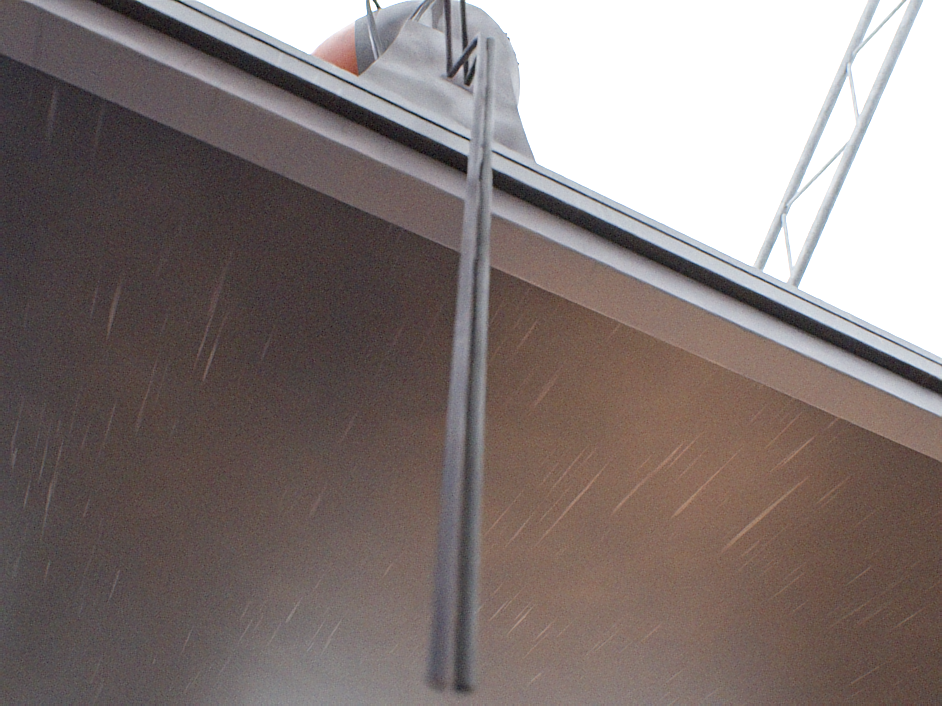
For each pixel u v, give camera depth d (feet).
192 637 2.734
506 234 1.579
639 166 15.773
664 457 2.121
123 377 1.991
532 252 1.604
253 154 1.485
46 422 2.098
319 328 1.878
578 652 2.731
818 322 1.833
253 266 1.773
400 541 2.374
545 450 2.116
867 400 1.829
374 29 2.320
